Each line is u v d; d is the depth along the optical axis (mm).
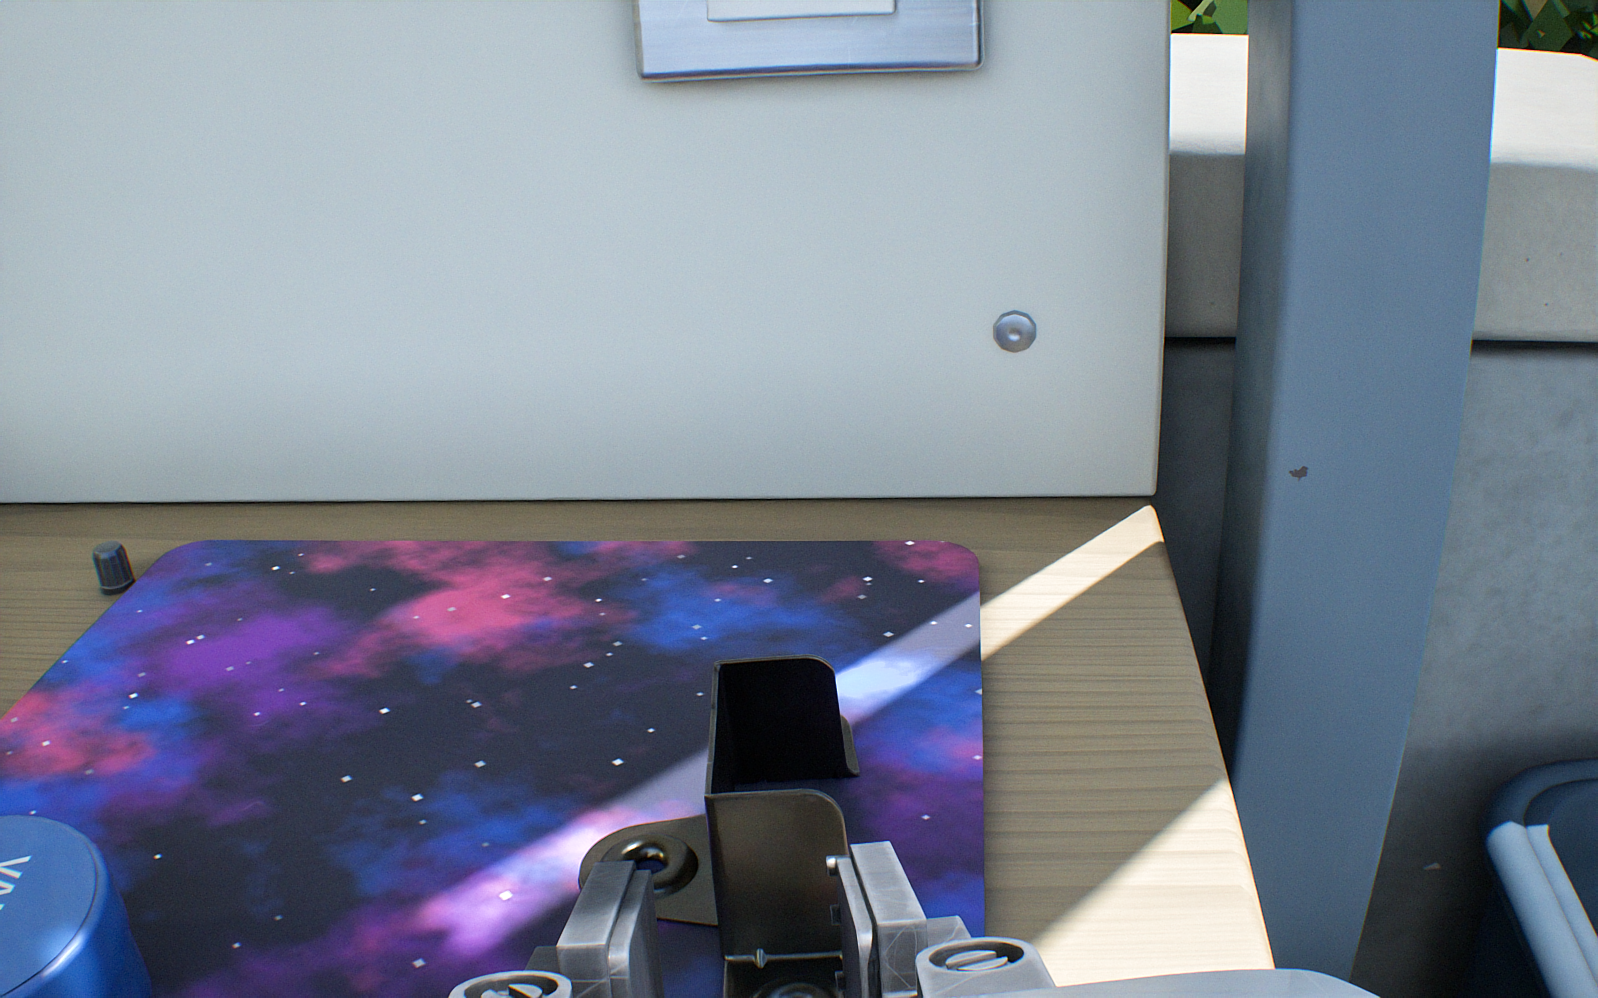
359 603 334
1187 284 369
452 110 343
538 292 363
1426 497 318
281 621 327
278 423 388
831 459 377
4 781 264
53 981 177
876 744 271
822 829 209
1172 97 411
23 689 308
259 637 320
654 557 349
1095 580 336
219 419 389
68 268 372
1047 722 282
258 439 391
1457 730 432
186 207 361
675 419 376
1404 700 344
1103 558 346
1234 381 358
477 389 377
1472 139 280
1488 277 358
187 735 281
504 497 392
